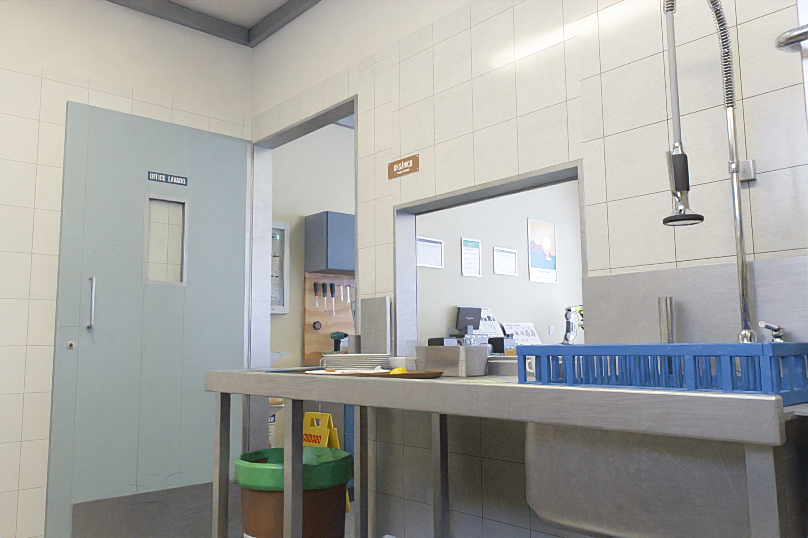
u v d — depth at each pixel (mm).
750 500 969
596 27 2031
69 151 2977
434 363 2179
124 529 2978
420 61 2634
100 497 2925
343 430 4151
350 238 4561
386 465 2613
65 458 2846
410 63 2679
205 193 3399
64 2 3063
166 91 3353
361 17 2958
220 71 3569
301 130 3361
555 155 2111
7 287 2795
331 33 3130
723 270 1657
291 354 4503
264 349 3529
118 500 2972
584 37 2061
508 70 2285
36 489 2795
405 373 1931
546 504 1292
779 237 1600
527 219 6412
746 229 1659
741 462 1029
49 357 2876
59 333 2878
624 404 1097
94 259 3004
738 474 1031
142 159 3197
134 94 3239
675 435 1031
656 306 1782
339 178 4926
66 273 2920
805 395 1091
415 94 2642
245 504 2062
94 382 2954
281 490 1987
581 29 2071
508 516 2149
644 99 1893
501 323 6012
